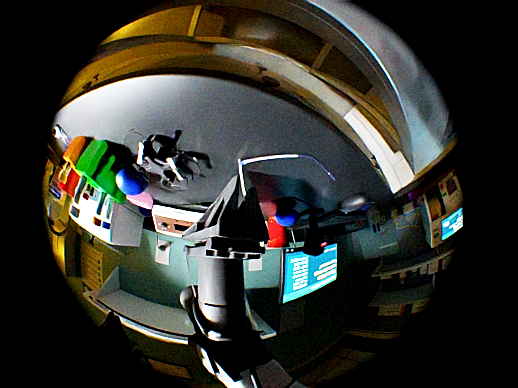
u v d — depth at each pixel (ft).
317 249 0.938
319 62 1.240
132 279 0.907
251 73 0.750
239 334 0.196
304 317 1.554
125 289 0.709
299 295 1.402
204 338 0.170
